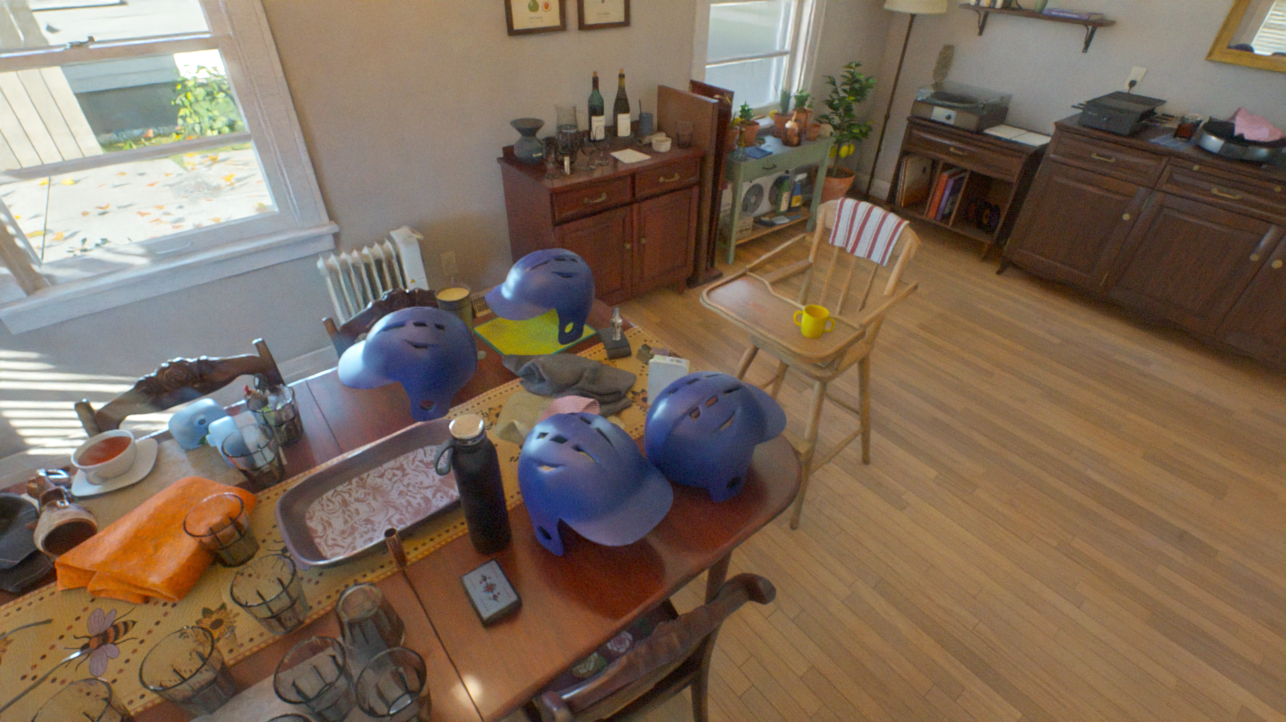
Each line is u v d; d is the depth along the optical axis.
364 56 2.103
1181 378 2.723
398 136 2.314
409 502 1.106
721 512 1.117
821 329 1.567
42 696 0.818
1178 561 1.918
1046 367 2.769
